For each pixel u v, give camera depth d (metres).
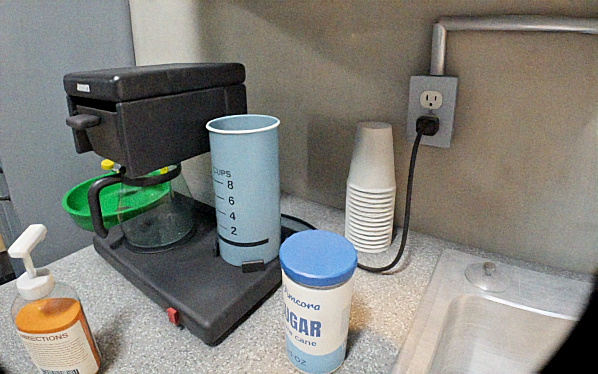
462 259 0.503
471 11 0.465
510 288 0.425
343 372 0.331
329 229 0.622
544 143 0.440
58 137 0.915
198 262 0.468
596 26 0.347
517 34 0.433
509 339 0.400
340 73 0.628
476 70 0.480
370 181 0.513
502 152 0.481
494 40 0.455
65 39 0.893
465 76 0.492
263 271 0.445
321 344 0.311
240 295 0.402
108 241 0.522
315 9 0.629
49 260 0.924
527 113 0.447
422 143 0.515
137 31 1.041
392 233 0.598
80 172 0.981
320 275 0.286
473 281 0.443
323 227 0.630
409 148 0.576
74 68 0.927
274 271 0.452
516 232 0.489
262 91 0.763
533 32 0.419
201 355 0.358
